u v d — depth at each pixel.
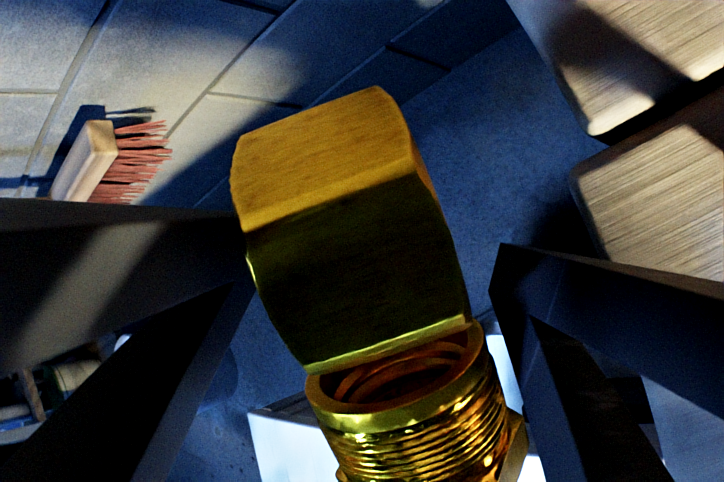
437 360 0.093
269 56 0.625
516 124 0.800
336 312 0.059
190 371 0.060
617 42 0.103
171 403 0.055
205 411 1.460
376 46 0.695
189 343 0.062
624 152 0.106
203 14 0.492
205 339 0.064
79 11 0.400
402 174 0.055
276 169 0.062
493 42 0.800
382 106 0.064
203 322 0.066
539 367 0.067
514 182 0.813
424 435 0.069
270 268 0.058
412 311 0.059
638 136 0.104
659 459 0.052
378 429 0.069
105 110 0.579
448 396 0.068
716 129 0.090
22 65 0.424
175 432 0.057
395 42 0.704
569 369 0.064
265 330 1.234
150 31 0.480
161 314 0.066
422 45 0.738
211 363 0.068
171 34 0.501
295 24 0.578
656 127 0.101
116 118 0.608
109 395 0.054
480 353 0.073
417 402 0.067
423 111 0.908
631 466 0.051
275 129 0.068
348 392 0.089
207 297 0.070
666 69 0.096
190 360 0.060
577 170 0.115
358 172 0.056
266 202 0.058
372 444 0.070
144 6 0.439
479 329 0.079
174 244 0.051
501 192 0.830
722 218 0.092
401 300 0.059
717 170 0.091
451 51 0.787
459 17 0.688
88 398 0.053
